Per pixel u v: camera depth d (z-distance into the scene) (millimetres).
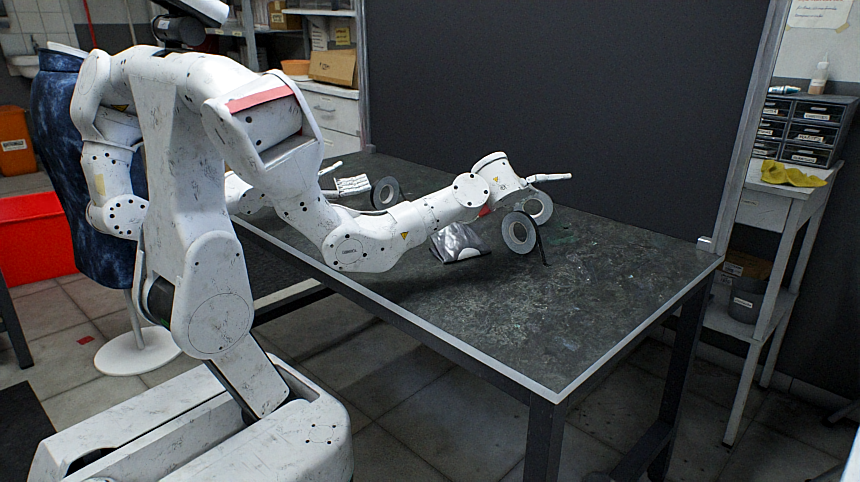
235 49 3927
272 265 2837
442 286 1136
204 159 996
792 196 1378
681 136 1302
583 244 1342
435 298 1090
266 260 2893
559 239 1369
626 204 1452
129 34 4778
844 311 1762
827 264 1756
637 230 1428
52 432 1746
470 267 1219
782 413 1856
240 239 3144
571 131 1507
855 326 1753
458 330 984
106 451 1337
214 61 867
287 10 3069
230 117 796
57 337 2232
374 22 1949
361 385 1961
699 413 1848
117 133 1095
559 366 889
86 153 1085
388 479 1579
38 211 2853
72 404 1867
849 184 1658
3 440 1714
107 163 1088
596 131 1454
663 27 1263
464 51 1695
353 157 2076
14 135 4144
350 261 981
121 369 2021
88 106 1047
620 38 1340
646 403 1889
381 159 2054
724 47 1187
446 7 1697
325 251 953
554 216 1517
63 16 4411
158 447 1221
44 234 2601
